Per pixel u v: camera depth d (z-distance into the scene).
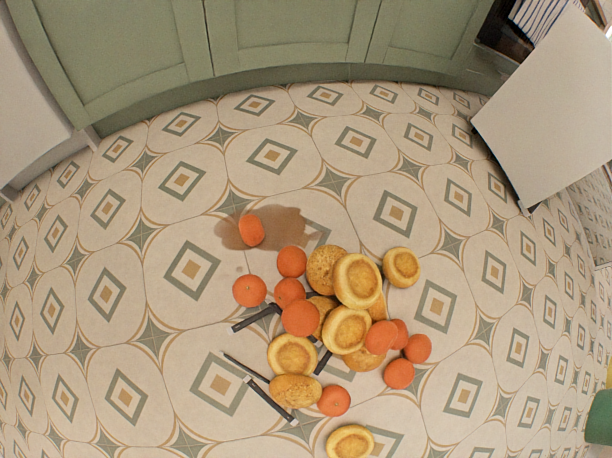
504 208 0.514
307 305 0.314
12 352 0.238
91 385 0.278
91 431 0.237
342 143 0.522
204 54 0.385
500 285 0.427
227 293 0.380
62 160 0.458
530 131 0.382
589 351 0.365
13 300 0.289
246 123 0.525
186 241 0.406
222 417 0.303
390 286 0.408
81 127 0.373
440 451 0.291
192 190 0.445
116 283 0.361
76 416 0.240
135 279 0.369
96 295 0.346
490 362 0.361
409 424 0.316
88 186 0.432
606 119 0.161
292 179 0.472
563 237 0.520
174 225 0.415
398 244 0.439
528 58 0.273
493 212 0.502
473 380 0.347
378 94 0.626
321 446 0.297
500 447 0.281
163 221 0.416
